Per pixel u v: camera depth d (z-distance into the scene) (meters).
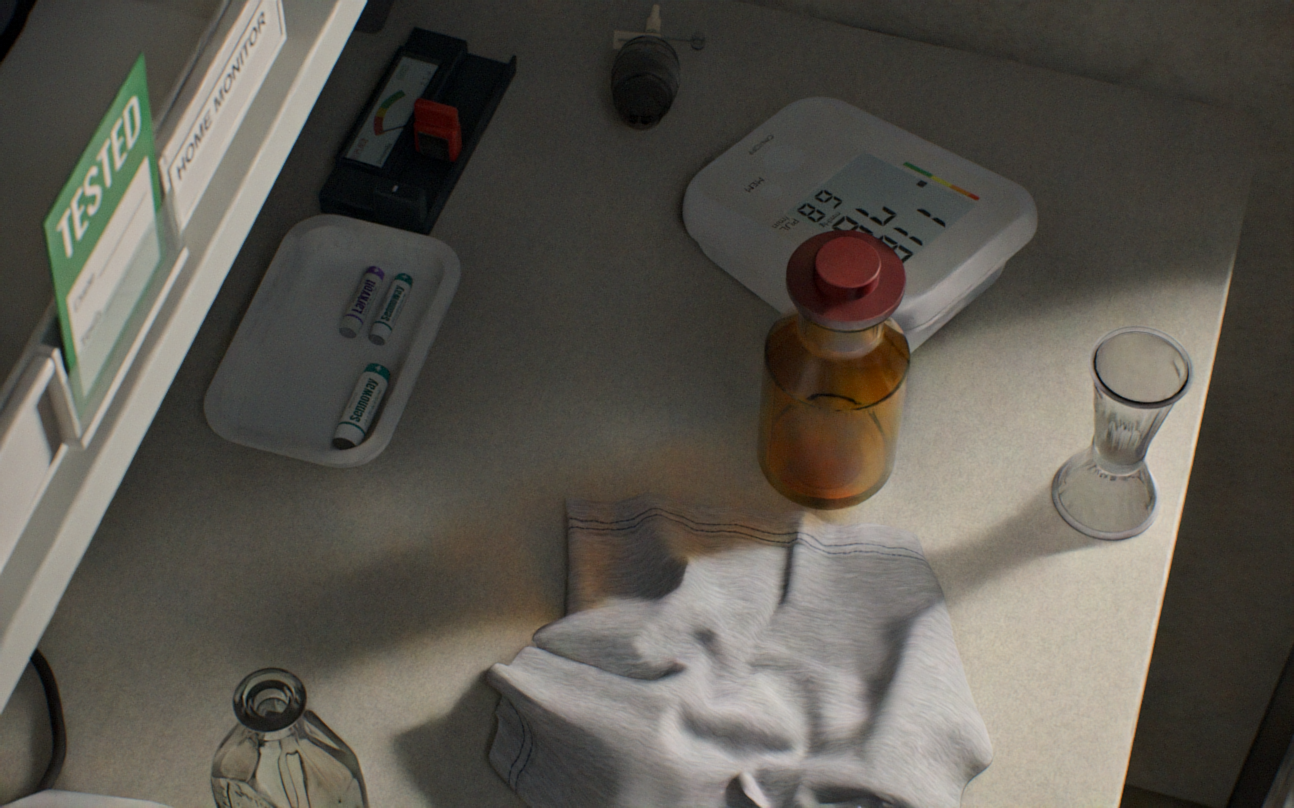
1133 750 2.049
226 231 0.719
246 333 1.320
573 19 1.487
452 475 1.296
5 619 0.639
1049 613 1.254
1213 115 1.451
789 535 1.272
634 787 1.159
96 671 1.226
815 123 1.401
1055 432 1.318
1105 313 1.365
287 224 1.392
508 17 1.487
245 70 0.730
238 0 0.706
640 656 1.203
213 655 1.232
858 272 1.172
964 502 1.292
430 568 1.263
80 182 0.614
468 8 1.491
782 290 1.341
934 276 1.298
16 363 0.681
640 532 1.269
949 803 1.179
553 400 1.325
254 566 1.262
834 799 1.157
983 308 1.366
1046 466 1.306
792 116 1.408
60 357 0.650
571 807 1.173
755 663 1.225
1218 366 1.650
